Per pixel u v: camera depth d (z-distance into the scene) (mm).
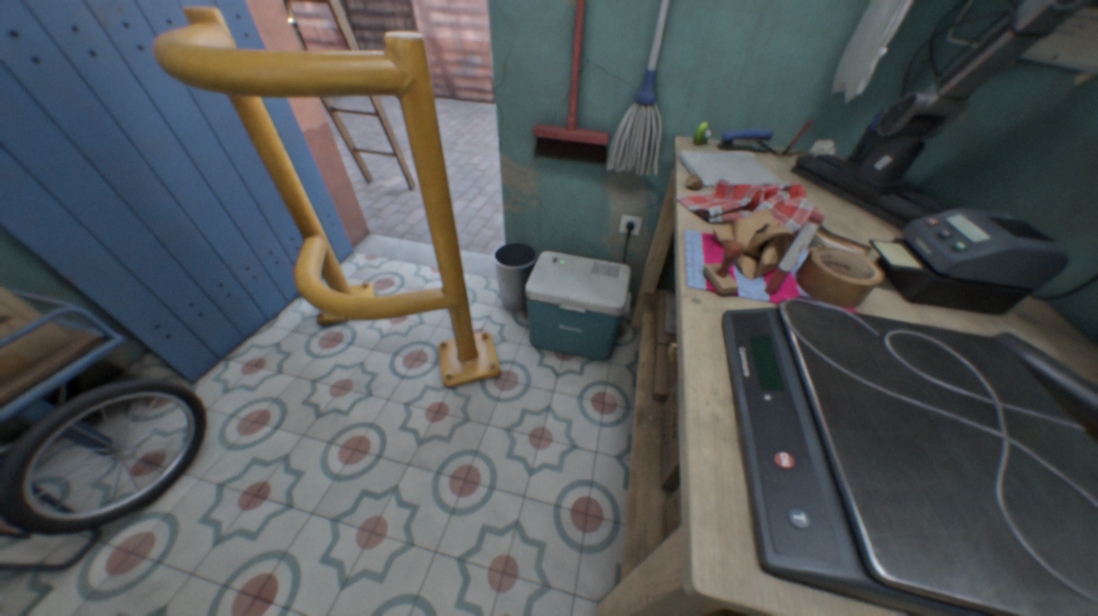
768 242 578
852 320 443
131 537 968
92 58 920
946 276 520
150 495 1011
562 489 1107
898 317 533
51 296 1138
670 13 989
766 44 985
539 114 1250
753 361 423
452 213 983
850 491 291
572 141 1262
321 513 1030
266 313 1535
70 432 866
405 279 1817
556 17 1054
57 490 1044
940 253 520
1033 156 640
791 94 1047
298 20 4173
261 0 1301
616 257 1583
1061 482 304
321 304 1115
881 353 404
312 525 1008
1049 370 413
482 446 1196
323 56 682
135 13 976
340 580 921
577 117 1227
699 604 397
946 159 817
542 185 1431
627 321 1664
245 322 1455
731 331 468
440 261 1063
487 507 1061
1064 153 595
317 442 1182
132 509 973
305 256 1267
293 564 941
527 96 1219
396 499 1066
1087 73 583
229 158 1273
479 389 1358
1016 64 702
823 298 538
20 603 862
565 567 961
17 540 953
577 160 1259
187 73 679
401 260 1933
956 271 507
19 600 866
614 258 1589
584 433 1246
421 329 1571
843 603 281
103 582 899
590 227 1510
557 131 1214
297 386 1334
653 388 1118
